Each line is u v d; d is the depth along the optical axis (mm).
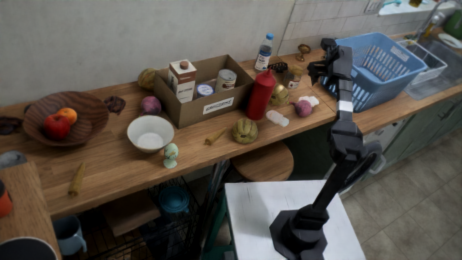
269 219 1201
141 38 1227
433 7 2346
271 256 1103
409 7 2215
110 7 1079
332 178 943
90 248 1674
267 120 1363
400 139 2075
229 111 1341
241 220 1173
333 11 1736
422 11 2253
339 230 1236
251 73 1572
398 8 2146
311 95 1558
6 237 541
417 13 2274
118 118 1188
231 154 1211
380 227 2241
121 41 1190
